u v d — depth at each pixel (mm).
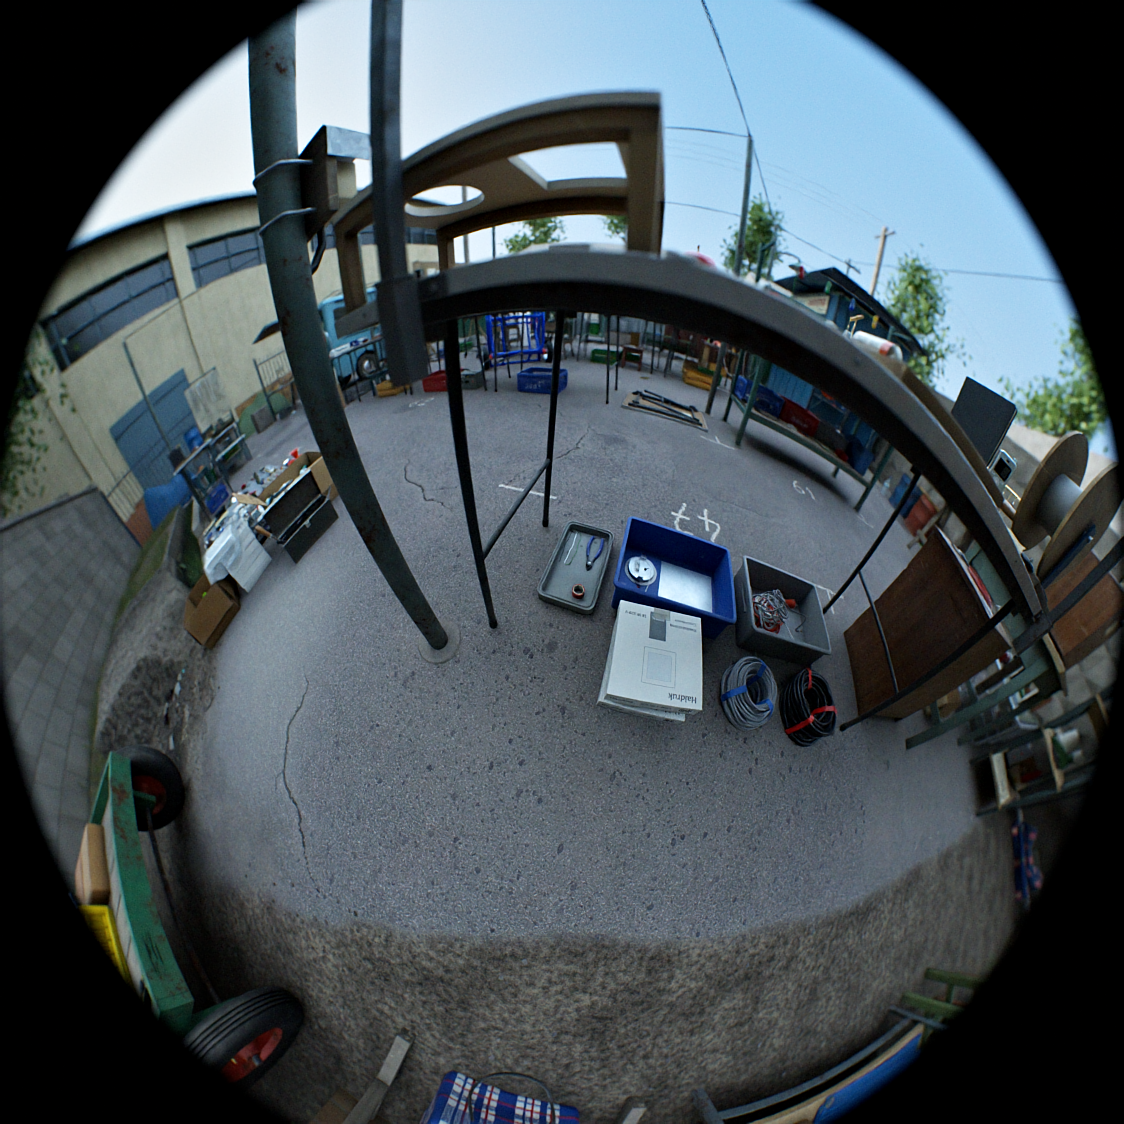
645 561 928
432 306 177
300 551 924
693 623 652
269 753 416
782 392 3490
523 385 2221
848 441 1290
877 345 82
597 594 826
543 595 821
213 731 350
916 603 338
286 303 116
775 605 720
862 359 65
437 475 1293
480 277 129
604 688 638
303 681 600
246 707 473
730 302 95
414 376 182
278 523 859
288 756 437
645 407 1916
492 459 1375
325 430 258
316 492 1046
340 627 743
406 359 166
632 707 606
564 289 148
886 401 68
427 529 1039
